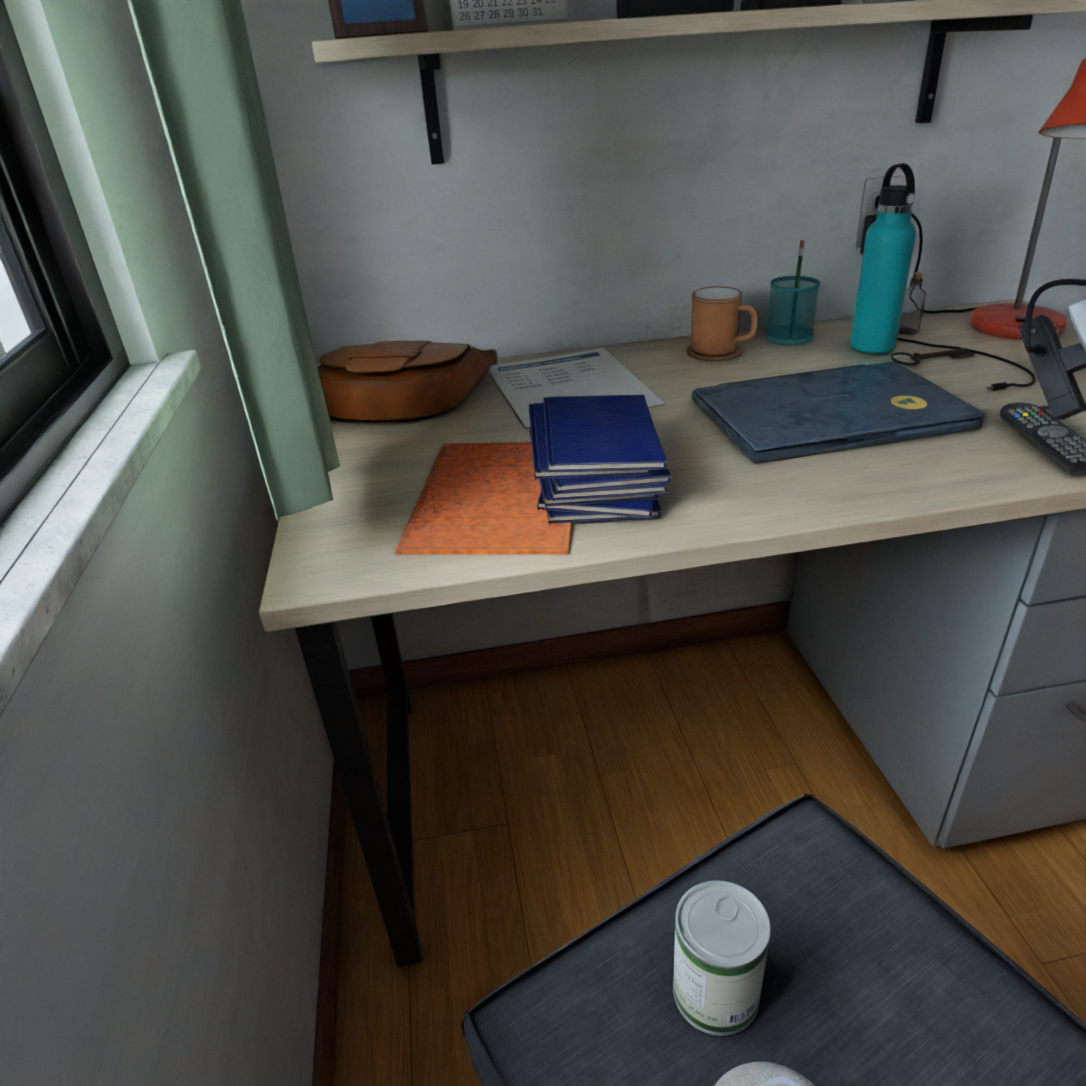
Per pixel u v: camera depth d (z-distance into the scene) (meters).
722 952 0.615
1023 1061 0.628
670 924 0.750
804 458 1.005
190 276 1.025
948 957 0.704
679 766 1.551
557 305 1.386
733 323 1.295
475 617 1.721
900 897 0.757
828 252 1.416
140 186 0.877
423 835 1.451
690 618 1.811
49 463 0.648
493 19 1.017
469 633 1.742
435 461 1.052
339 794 1.464
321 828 1.326
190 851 0.750
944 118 1.324
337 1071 1.119
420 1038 1.151
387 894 1.140
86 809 0.569
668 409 1.161
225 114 0.597
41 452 0.637
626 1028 0.669
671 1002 0.686
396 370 1.161
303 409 0.739
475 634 1.746
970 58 1.279
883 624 1.388
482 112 1.206
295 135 1.180
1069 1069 0.621
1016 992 0.677
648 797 1.492
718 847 0.816
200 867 0.768
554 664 1.814
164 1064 0.628
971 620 1.141
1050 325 0.931
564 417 0.960
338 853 1.376
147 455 0.694
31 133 0.696
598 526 0.897
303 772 1.257
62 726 0.553
